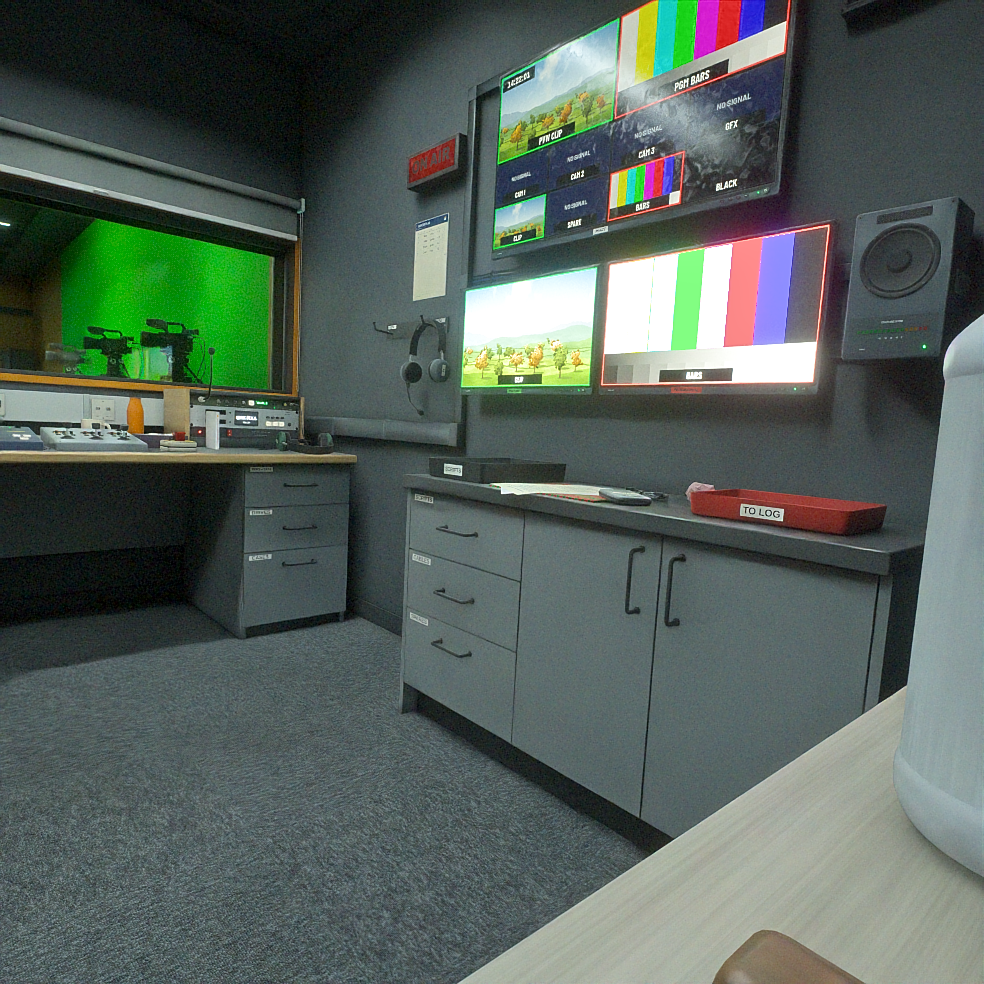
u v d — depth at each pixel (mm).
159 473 2923
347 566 3090
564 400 2041
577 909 203
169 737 1809
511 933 1175
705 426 1684
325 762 1722
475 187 2311
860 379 1408
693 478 1715
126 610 2913
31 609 2760
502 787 1648
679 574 1279
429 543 1892
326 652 2525
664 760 1318
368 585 2953
